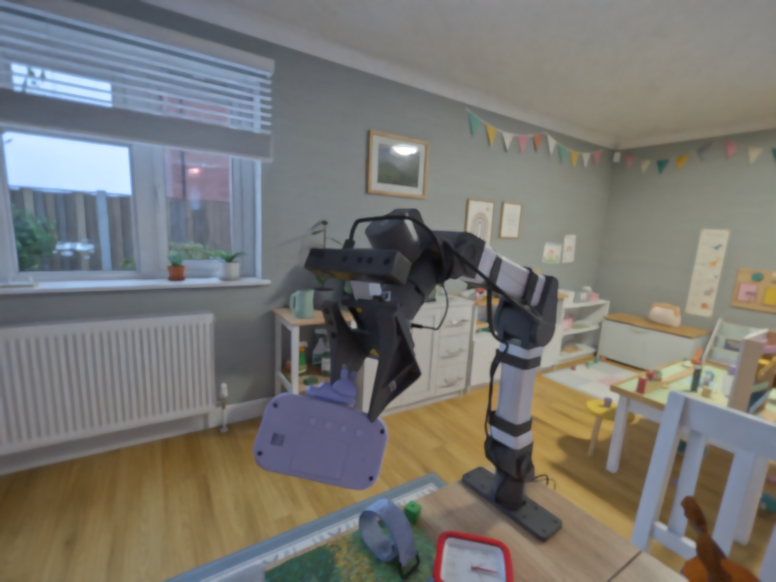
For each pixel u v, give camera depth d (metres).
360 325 0.448
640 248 4.066
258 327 2.367
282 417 0.381
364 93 2.474
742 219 3.355
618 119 3.423
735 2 1.697
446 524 0.686
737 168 3.366
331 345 0.437
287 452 0.375
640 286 4.085
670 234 3.825
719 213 3.488
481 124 3.074
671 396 0.928
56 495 1.688
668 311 3.609
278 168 2.260
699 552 0.641
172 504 1.671
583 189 4.022
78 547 1.432
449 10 1.875
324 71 2.306
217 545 1.474
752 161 3.270
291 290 2.442
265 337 2.404
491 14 1.890
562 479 1.988
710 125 3.441
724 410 0.846
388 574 0.580
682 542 0.895
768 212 3.212
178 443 2.124
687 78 2.501
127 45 1.713
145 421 1.994
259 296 2.336
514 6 1.814
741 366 1.587
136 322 1.891
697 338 3.381
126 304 1.964
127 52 1.869
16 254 1.844
